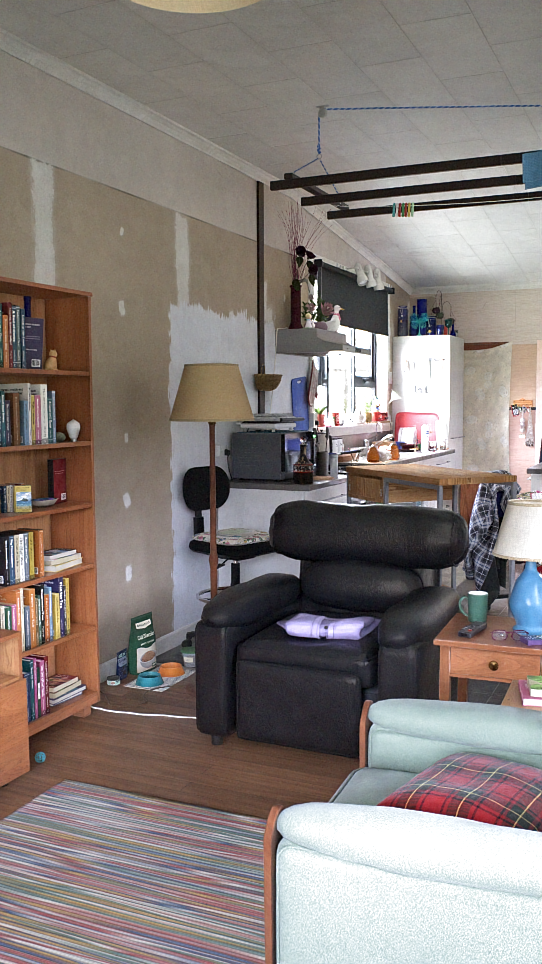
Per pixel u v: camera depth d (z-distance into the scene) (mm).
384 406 8417
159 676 4329
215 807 3002
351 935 1660
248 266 5698
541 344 8551
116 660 4473
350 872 1651
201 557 5267
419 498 5197
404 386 8561
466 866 1554
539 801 1835
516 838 1575
